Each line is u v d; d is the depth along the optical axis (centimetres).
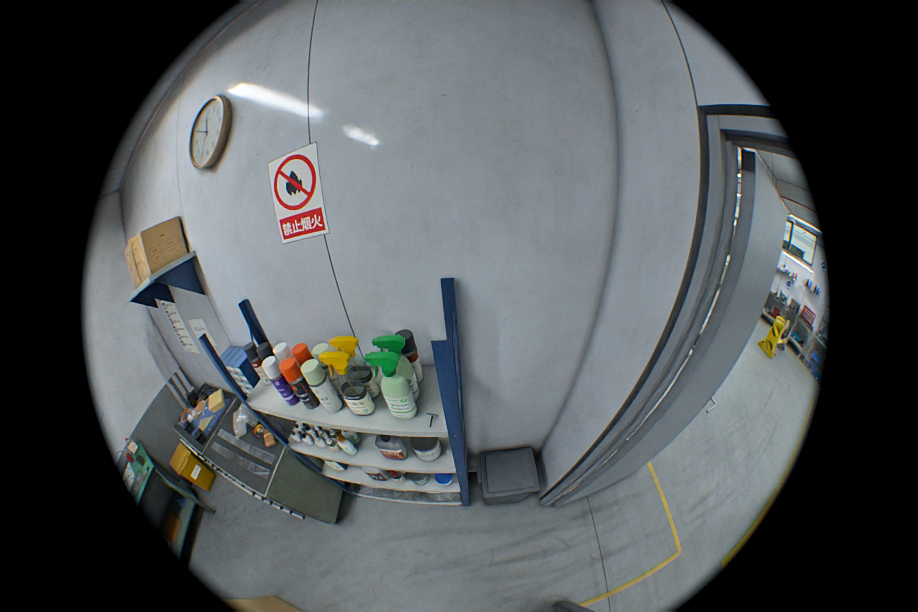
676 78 12.3
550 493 98.4
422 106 40.8
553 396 94.7
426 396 68.9
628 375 52.6
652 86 20.0
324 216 54.7
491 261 62.5
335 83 34.4
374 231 57.8
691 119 15.6
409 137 45.2
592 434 69.2
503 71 34.9
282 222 54.3
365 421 60.2
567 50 28.1
